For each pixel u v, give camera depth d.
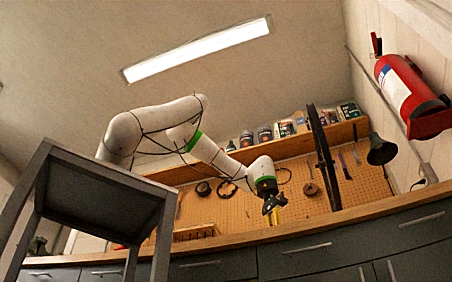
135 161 2.797
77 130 2.579
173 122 1.141
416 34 0.904
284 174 2.004
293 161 2.056
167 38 1.986
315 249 0.941
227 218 1.916
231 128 2.566
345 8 1.716
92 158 0.809
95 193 0.915
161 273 0.700
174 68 2.155
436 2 0.742
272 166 1.337
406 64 0.946
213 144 1.410
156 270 0.698
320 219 0.978
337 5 1.801
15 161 2.904
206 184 2.127
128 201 0.941
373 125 1.910
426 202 0.885
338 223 0.950
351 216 0.939
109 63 2.109
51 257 1.309
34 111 2.413
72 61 2.082
